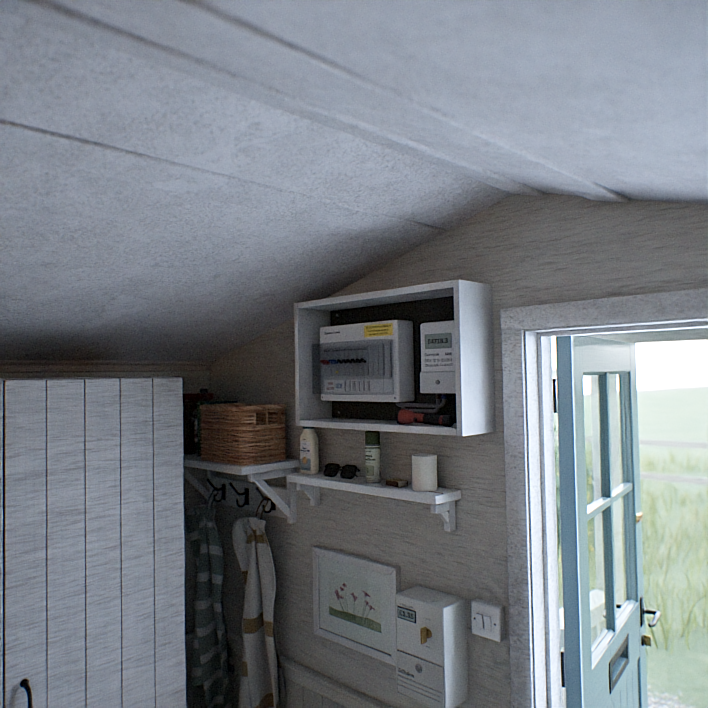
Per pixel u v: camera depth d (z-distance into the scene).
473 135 1.001
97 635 1.735
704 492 9.542
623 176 1.170
